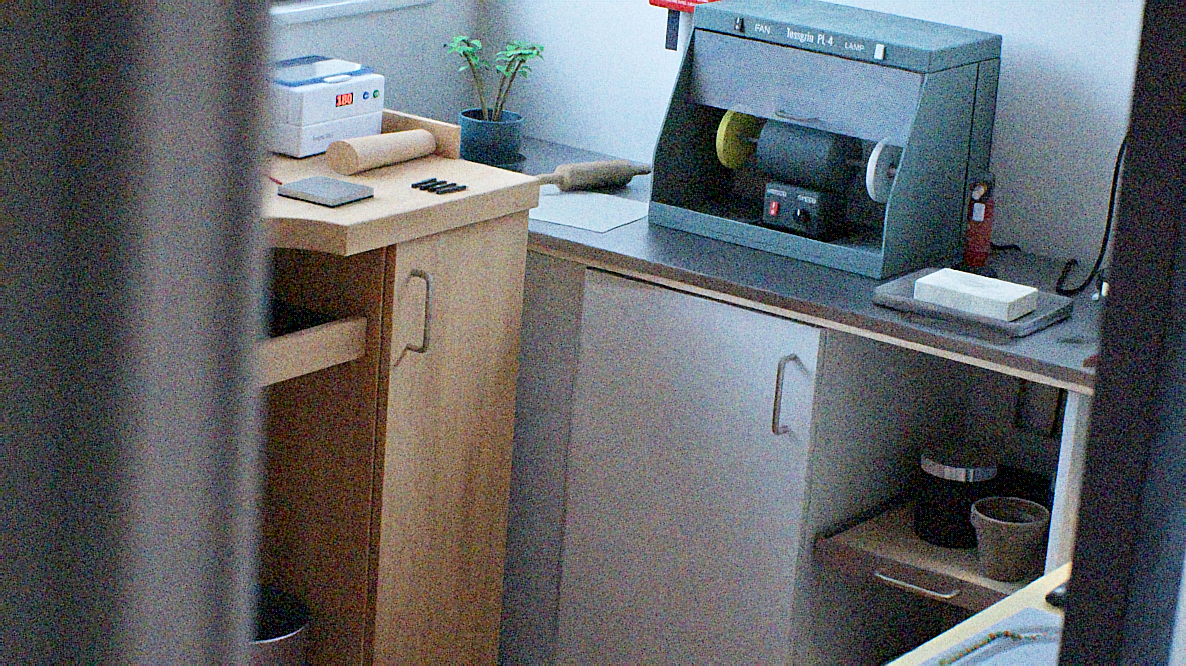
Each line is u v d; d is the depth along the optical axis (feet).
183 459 2.237
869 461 13.911
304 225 12.634
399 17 15.684
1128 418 5.311
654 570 14.045
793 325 13.294
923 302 13.043
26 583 2.174
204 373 2.245
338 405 13.361
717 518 13.759
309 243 12.652
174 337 2.189
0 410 2.109
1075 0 14.059
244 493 2.311
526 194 13.647
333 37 15.255
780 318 13.336
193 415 2.240
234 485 2.298
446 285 13.361
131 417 2.154
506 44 15.419
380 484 13.311
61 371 2.155
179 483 2.237
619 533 14.130
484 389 13.810
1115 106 14.039
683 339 13.680
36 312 2.118
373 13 15.489
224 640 2.333
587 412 14.106
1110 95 14.044
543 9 15.995
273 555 13.800
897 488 14.233
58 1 2.064
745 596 13.748
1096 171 14.168
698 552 13.865
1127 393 5.303
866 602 14.235
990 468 13.537
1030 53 14.261
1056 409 14.503
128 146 2.088
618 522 14.121
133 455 2.165
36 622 2.193
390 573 13.507
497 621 14.362
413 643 13.794
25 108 2.061
